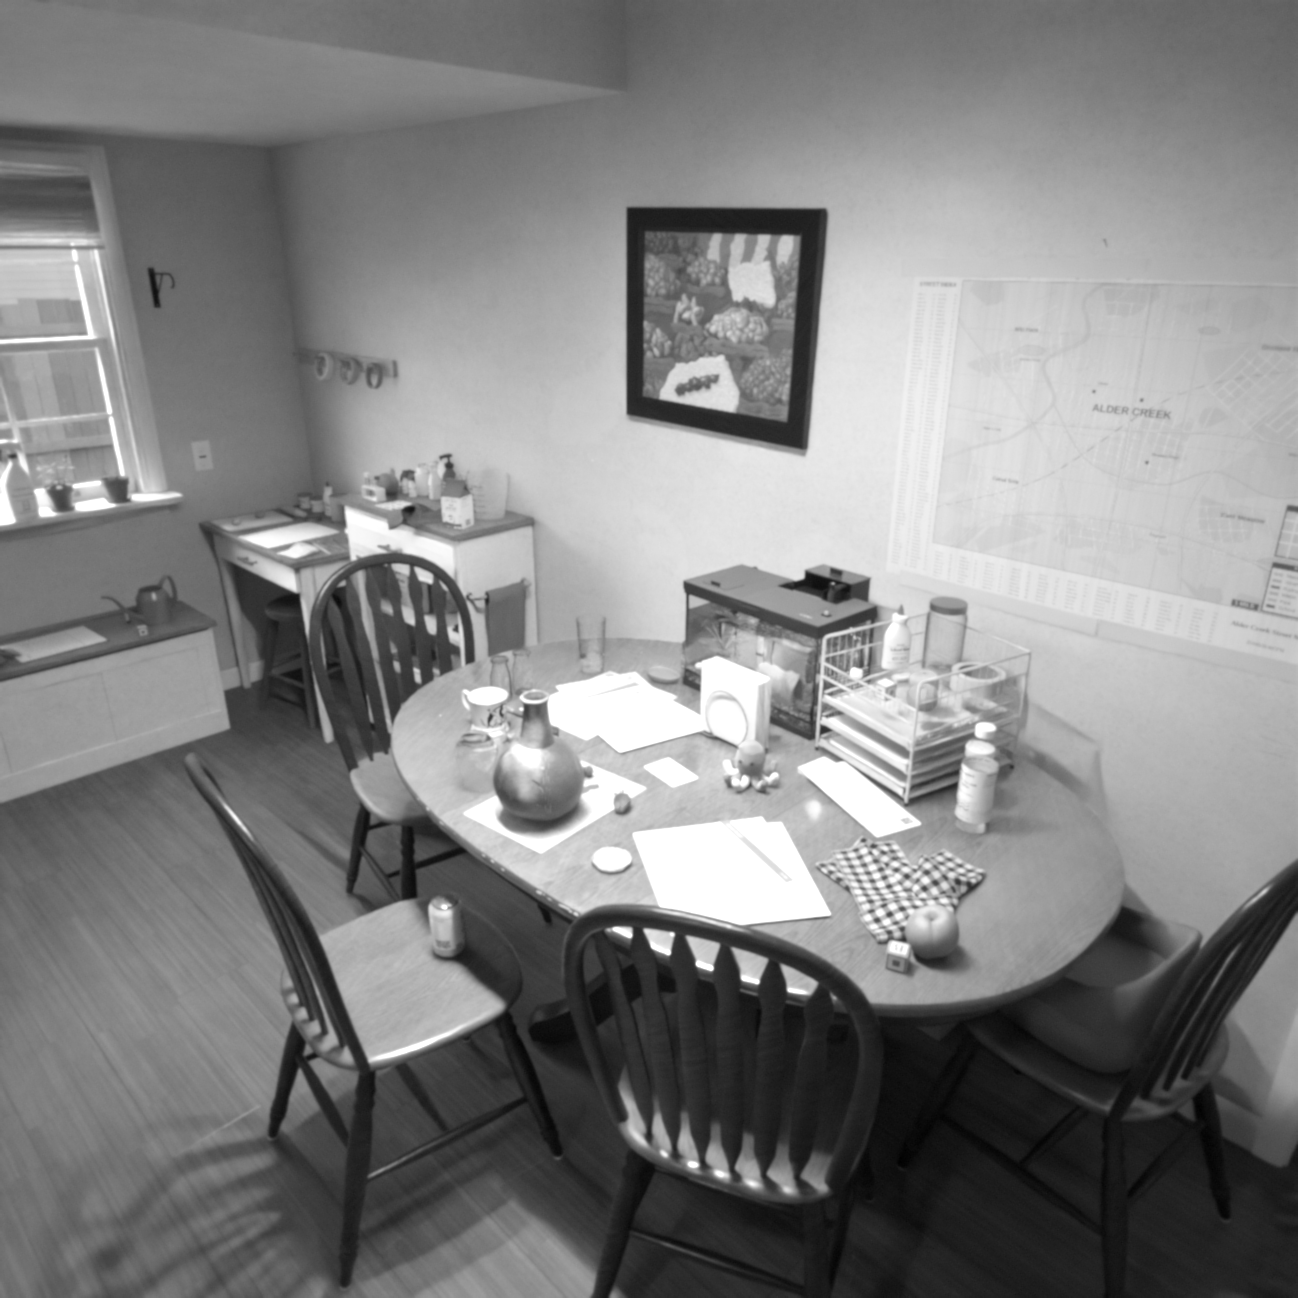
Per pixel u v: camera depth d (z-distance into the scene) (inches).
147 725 143.54
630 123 98.43
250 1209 75.86
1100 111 68.76
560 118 104.93
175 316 145.40
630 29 95.33
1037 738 85.07
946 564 86.73
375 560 103.92
